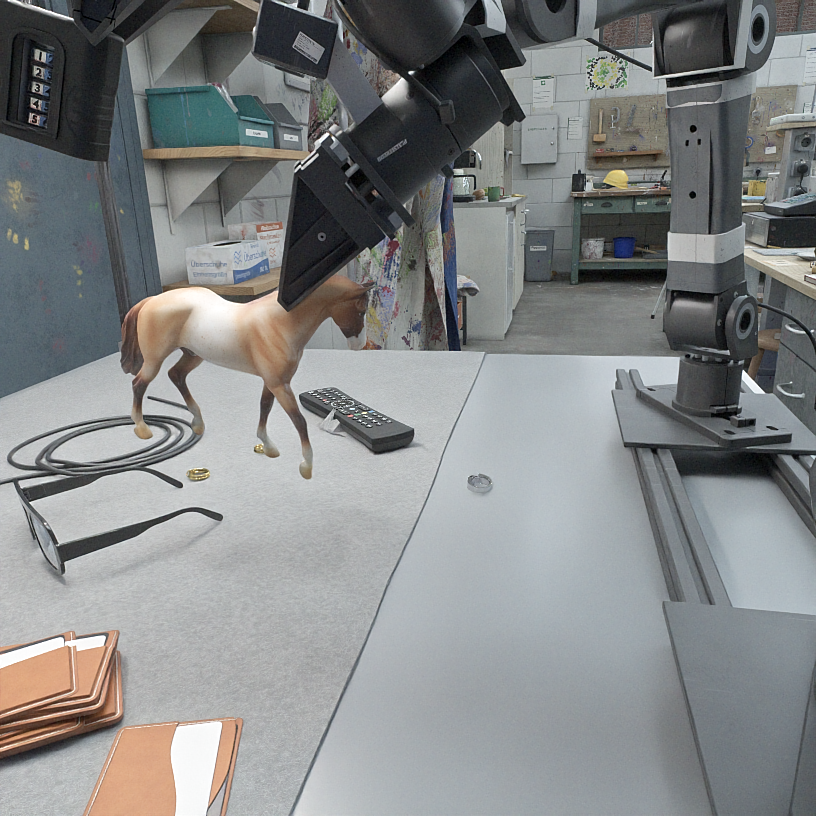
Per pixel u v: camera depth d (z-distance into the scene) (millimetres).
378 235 466
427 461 776
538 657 460
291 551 596
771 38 630
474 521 643
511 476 737
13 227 1283
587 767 375
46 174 1358
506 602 520
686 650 408
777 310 737
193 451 828
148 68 1679
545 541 605
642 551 584
